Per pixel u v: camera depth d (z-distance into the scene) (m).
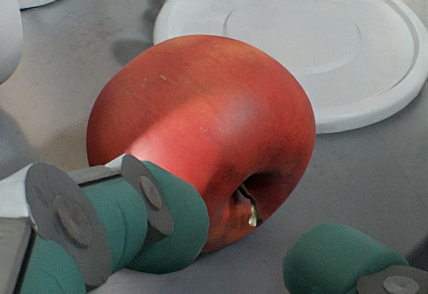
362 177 0.250
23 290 0.070
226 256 0.223
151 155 0.183
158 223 0.116
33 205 0.080
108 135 0.191
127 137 0.186
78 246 0.085
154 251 0.124
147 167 0.129
